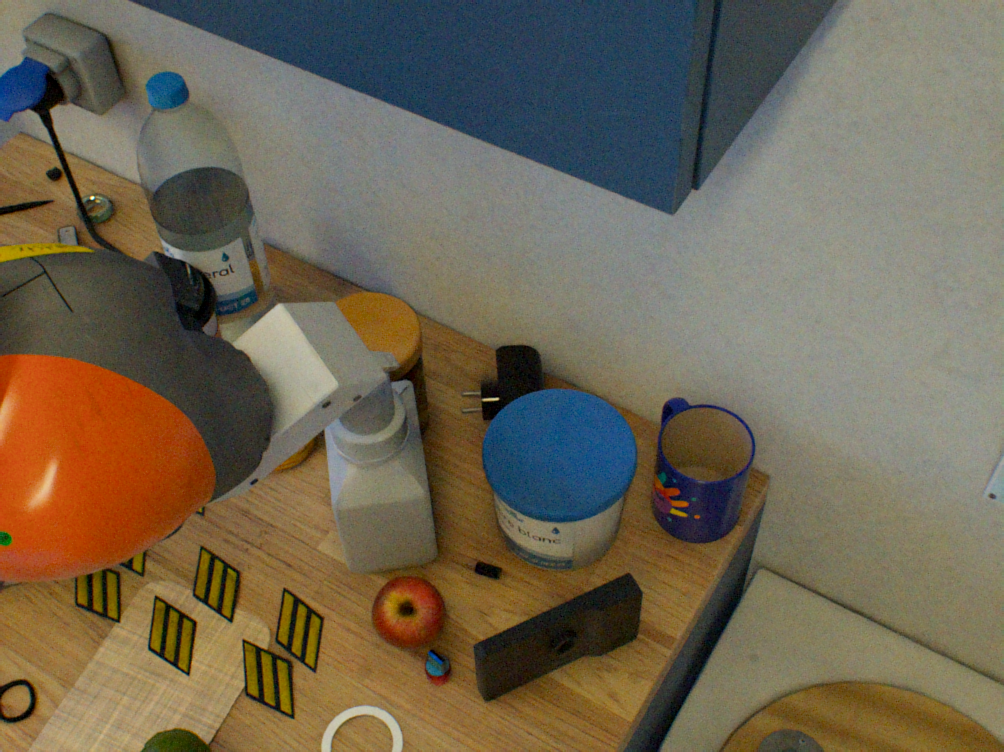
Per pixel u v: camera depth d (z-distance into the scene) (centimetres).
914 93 80.0
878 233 89.7
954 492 105.1
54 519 56.0
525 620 98.3
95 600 109.1
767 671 121.0
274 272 133.2
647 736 113.6
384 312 112.1
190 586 110.1
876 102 82.0
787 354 104.1
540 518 101.5
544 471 103.6
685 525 109.7
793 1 55.7
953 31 75.5
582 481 102.9
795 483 116.2
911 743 113.7
